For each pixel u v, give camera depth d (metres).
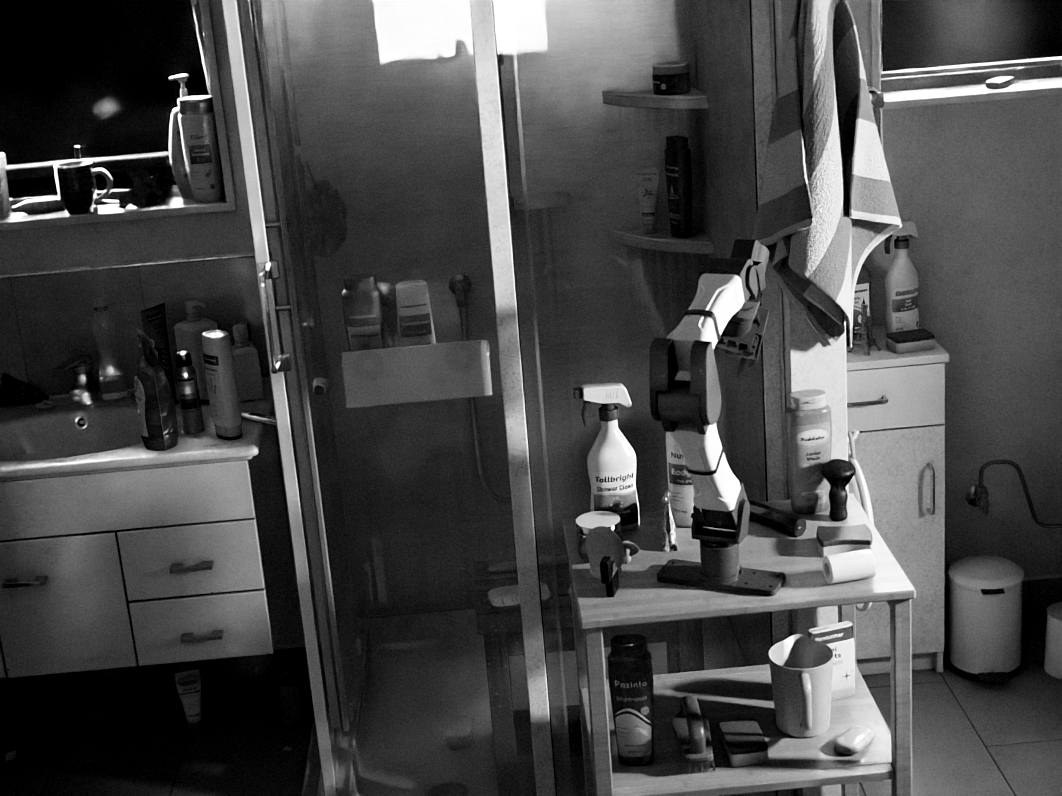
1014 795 3.364
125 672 4.048
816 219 2.642
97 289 3.754
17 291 3.746
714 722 2.798
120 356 3.804
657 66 3.569
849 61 2.687
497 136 2.754
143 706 4.021
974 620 3.778
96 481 3.395
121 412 3.704
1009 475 4.016
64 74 3.864
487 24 2.698
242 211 3.726
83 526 3.424
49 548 3.435
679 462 2.766
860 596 2.505
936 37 3.837
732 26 3.099
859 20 3.664
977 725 3.634
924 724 3.656
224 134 3.660
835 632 2.799
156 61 3.861
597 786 2.589
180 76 3.701
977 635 3.785
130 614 3.491
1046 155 3.778
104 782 3.691
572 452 3.935
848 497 2.876
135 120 3.951
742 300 2.495
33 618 3.481
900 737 2.589
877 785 3.436
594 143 3.713
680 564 2.637
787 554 2.666
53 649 3.505
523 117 3.687
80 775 3.729
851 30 2.650
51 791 3.672
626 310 3.835
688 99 3.498
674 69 3.556
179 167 3.755
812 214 2.629
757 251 2.595
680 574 2.600
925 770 3.477
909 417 3.657
